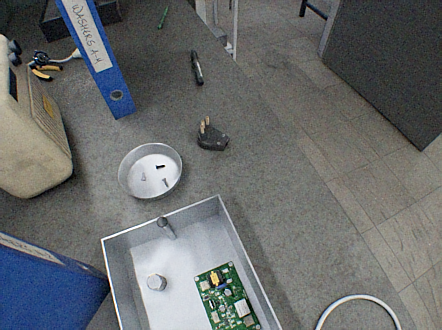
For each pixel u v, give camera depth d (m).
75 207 0.416
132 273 0.354
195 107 0.530
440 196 1.280
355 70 1.657
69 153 0.421
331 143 1.499
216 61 0.612
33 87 0.380
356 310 0.318
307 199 0.410
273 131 0.489
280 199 0.412
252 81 1.816
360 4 1.381
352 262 0.353
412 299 1.016
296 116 1.622
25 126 0.307
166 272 0.354
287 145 0.470
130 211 0.409
